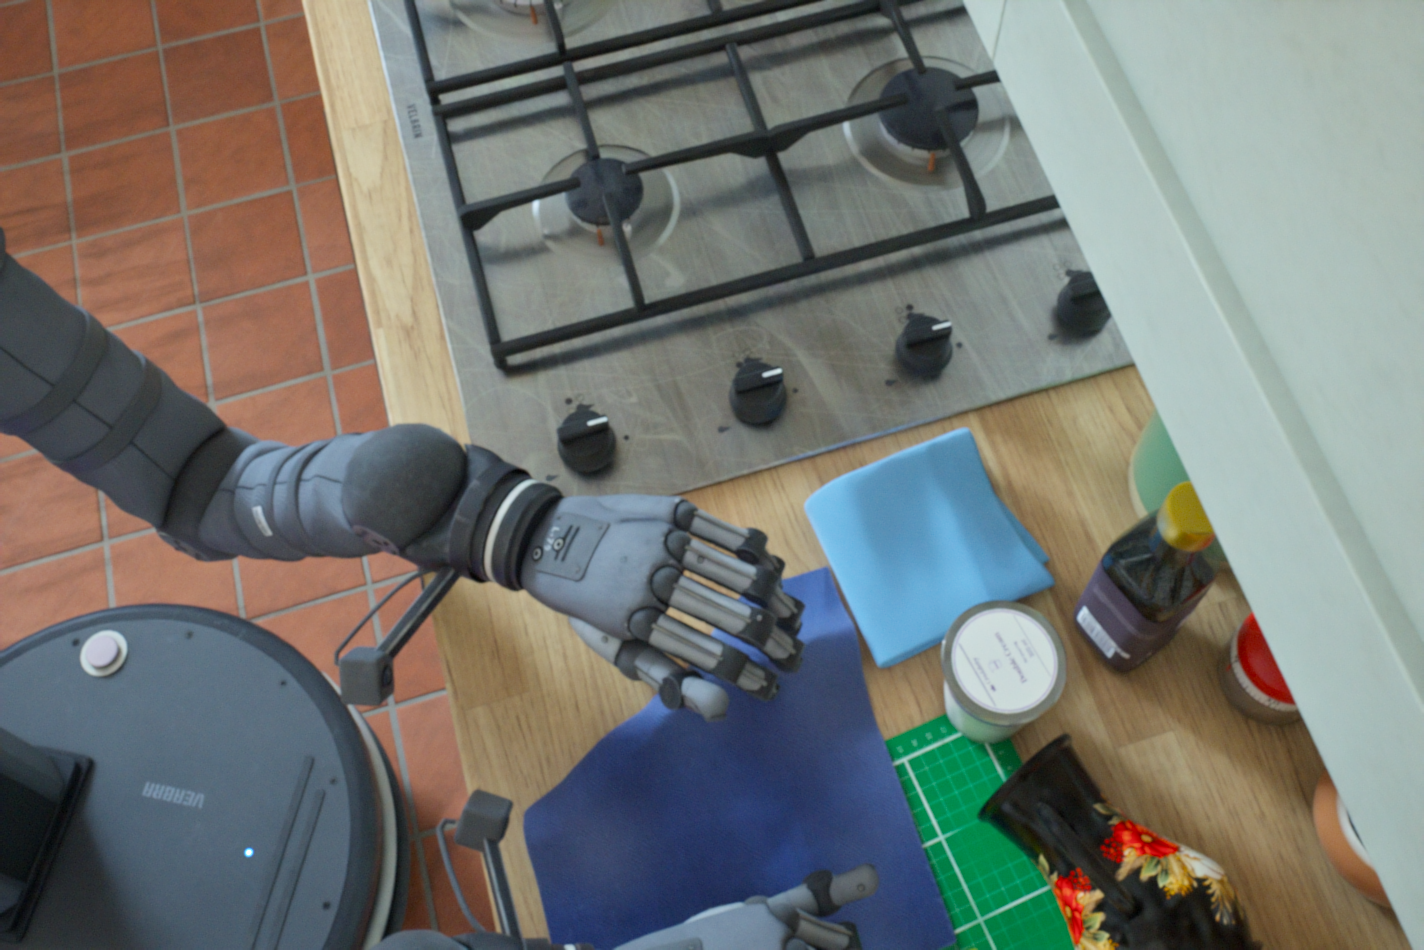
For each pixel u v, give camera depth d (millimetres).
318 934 1531
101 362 1010
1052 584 1004
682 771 955
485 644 1007
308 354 2138
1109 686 989
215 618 1689
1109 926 841
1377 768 402
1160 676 991
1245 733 973
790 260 1136
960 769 962
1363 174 350
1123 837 870
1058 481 1057
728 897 926
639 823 940
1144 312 475
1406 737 383
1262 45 379
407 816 1839
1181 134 436
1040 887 928
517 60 1228
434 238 1149
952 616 981
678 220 1154
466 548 831
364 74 1230
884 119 1171
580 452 1034
